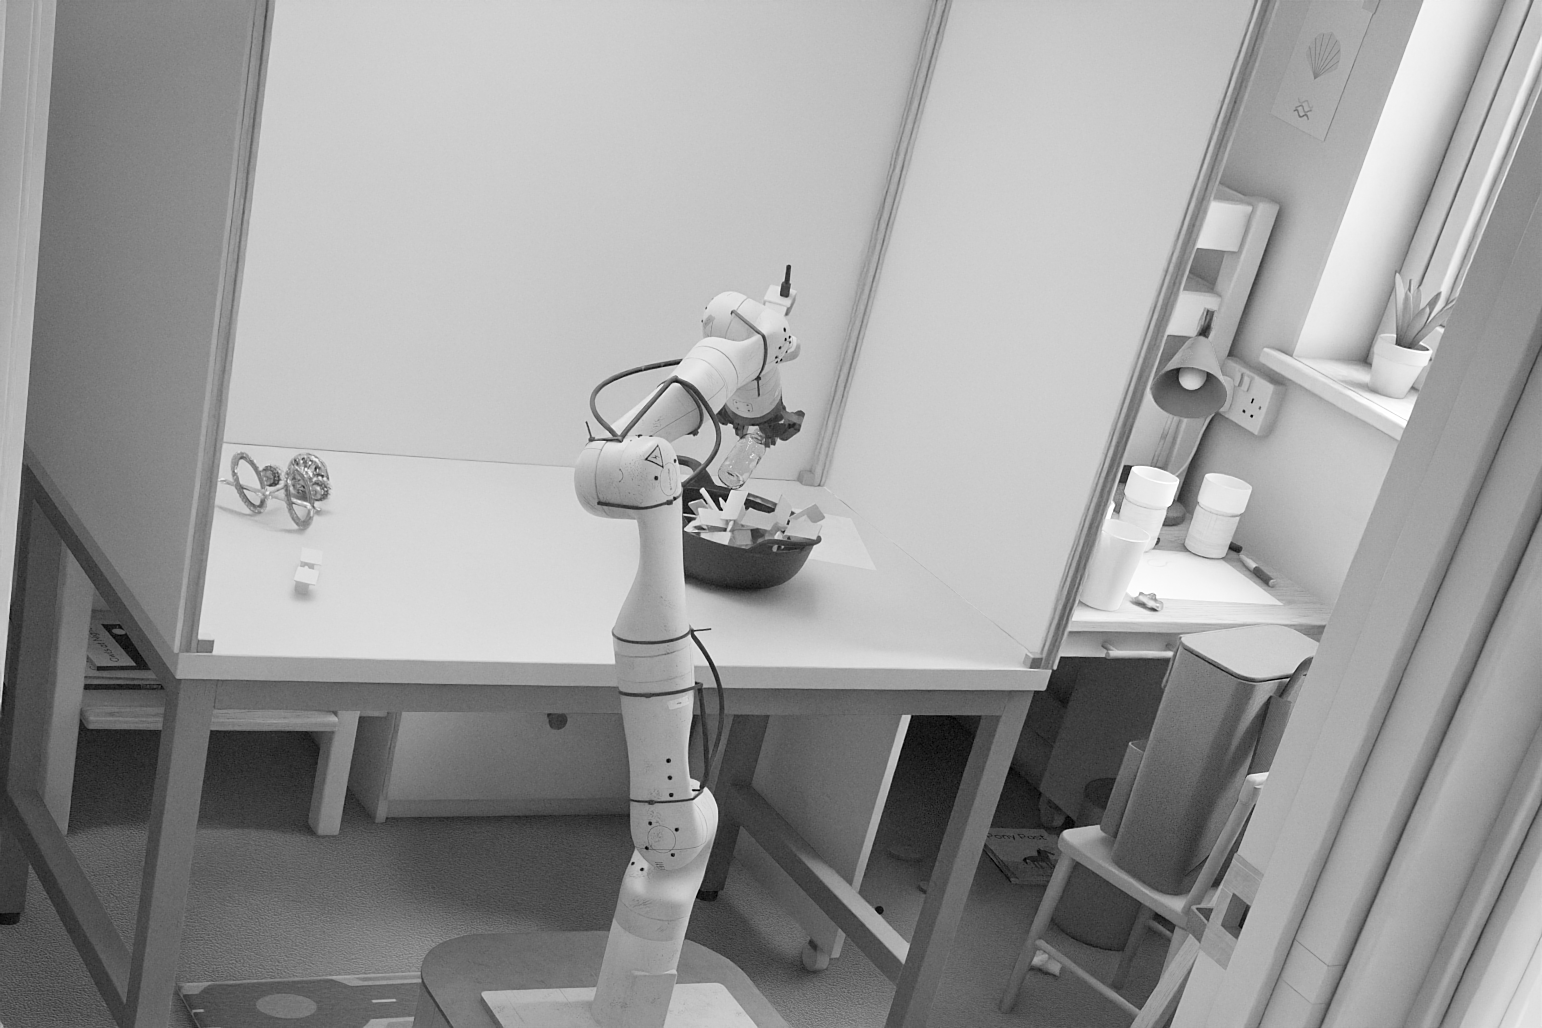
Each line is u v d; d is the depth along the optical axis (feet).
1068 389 11.228
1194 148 10.475
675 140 11.638
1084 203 11.082
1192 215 10.416
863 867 13.104
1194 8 10.447
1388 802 4.761
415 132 11.075
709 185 11.833
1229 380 14.605
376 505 11.219
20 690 11.453
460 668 9.988
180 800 9.785
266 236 11.022
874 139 12.096
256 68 8.428
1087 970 14.319
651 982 10.309
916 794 15.913
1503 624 4.562
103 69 9.603
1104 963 14.446
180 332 9.093
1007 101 11.512
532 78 11.183
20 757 11.631
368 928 12.845
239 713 12.959
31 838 11.386
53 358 10.421
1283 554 14.470
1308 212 14.203
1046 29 11.257
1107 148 10.937
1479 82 13.838
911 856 15.029
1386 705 4.737
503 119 11.220
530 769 14.061
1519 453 4.467
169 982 10.221
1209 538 13.996
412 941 12.834
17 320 3.210
